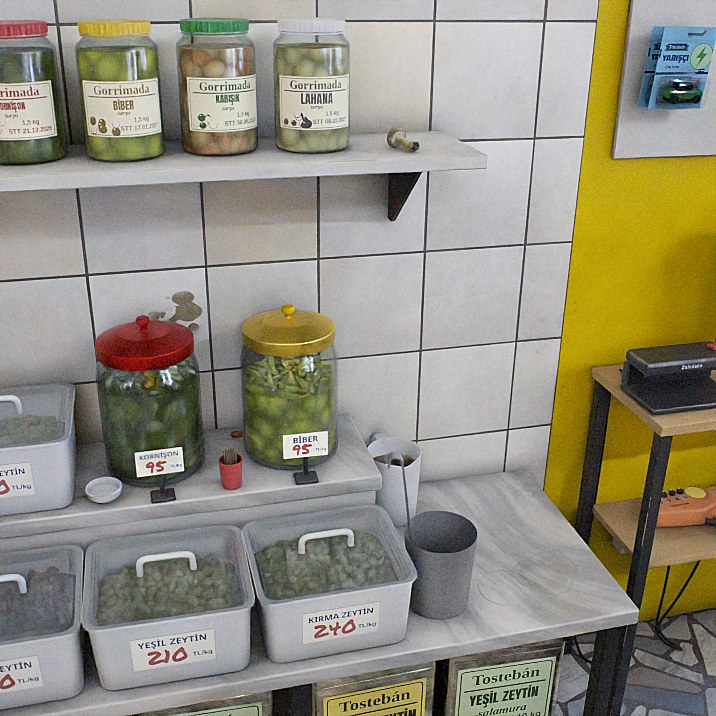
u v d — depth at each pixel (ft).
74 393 4.892
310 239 5.075
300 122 4.254
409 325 5.464
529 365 5.809
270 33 4.560
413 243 5.246
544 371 5.858
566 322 5.753
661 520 5.938
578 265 5.601
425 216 5.199
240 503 4.784
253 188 4.871
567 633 4.730
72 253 4.766
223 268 5.015
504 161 5.177
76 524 4.585
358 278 5.249
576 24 4.947
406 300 5.388
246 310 5.154
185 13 4.418
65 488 4.557
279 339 4.684
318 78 4.166
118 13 4.341
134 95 4.001
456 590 4.648
